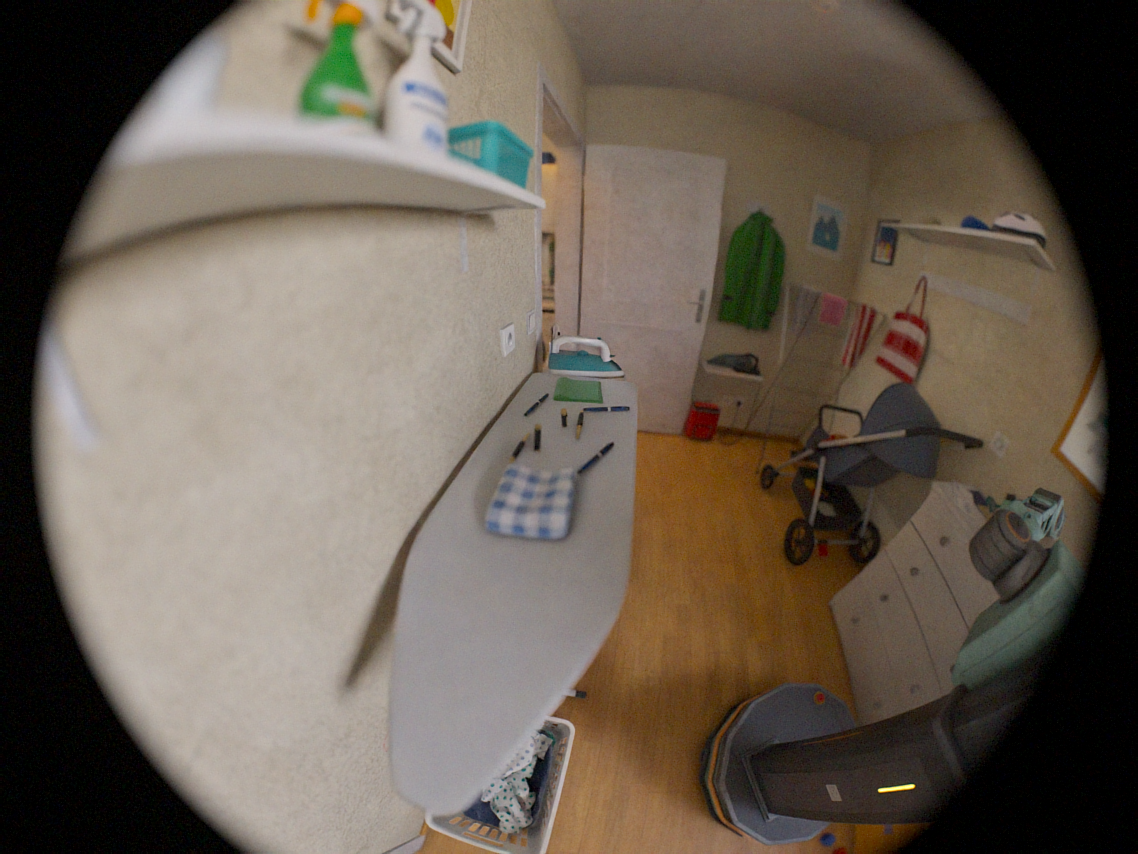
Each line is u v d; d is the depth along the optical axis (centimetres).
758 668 85.5
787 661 84.9
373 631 38.2
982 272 42.3
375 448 40.2
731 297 166.7
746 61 64.6
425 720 23.1
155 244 6.5
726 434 228.6
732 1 30.7
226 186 7.9
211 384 15.2
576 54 83.7
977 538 19.6
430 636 32.9
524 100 58.1
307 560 27.2
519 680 29.3
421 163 18.9
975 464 54.3
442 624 34.7
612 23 57.8
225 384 16.7
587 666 94.5
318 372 28.3
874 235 111.1
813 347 177.8
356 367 34.5
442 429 59.2
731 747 48.9
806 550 113.0
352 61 10.2
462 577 41.6
